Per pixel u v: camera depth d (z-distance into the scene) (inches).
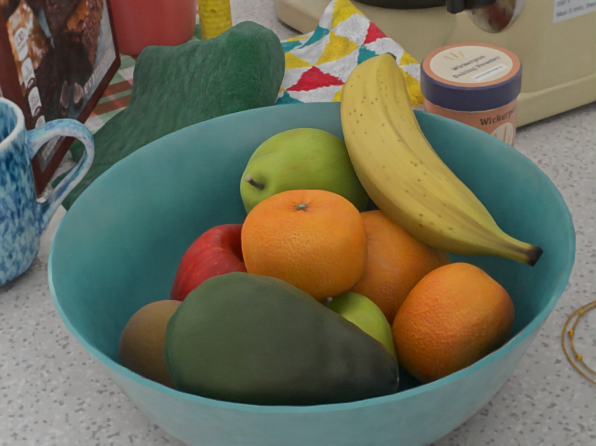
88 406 22.49
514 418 21.38
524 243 20.49
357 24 29.50
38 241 26.30
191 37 36.38
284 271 19.59
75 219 21.69
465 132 23.32
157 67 29.13
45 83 29.18
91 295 21.30
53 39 29.62
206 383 17.13
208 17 32.69
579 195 27.52
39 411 22.47
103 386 22.96
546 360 22.66
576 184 27.94
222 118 24.37
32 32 28.23
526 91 29.64
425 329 19.46
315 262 19.47
